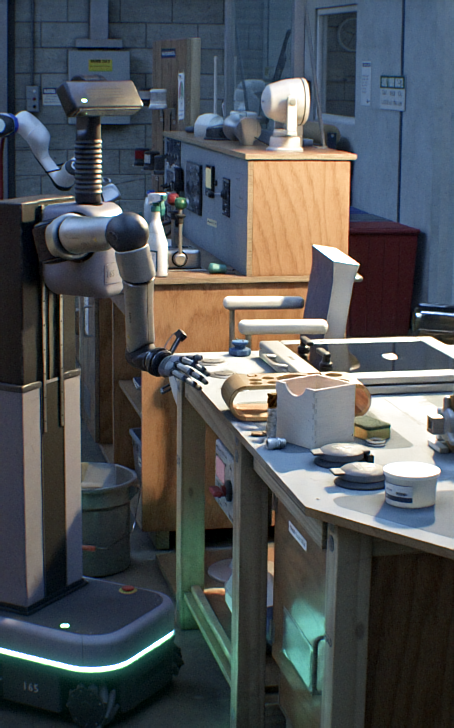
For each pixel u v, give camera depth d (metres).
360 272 8.720
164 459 4.826
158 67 7.173
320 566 2.988
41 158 6.882
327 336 4.300
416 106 8.853
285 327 4.232
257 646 3.437
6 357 3.537
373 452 3.084
